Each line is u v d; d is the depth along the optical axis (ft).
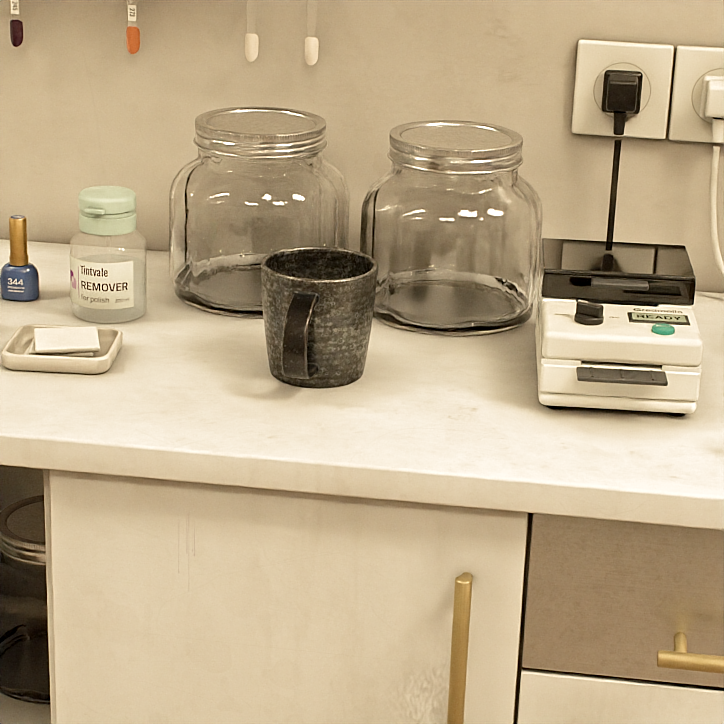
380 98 5.358
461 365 4.720
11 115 5.538
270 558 4.240
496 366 4.723
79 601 4.353
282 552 4.230
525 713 4.286
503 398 4.507
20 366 4.554
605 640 4.190
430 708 4.317
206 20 5.351
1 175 5.609
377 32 5.292
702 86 5.161
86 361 4.540
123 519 4.259
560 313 4.490
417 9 5.252
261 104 5.415
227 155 4.916
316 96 5.383
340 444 4.193
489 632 4.225
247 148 4.899
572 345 4.354
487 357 4.785
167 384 4.517
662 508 4.014
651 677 4.206
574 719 4.273
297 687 4.349
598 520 4.089
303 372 4.367
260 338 4.864
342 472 4.094
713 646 4.156
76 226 5.632
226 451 4.131
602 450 4.214
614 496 4.021
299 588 4.256
